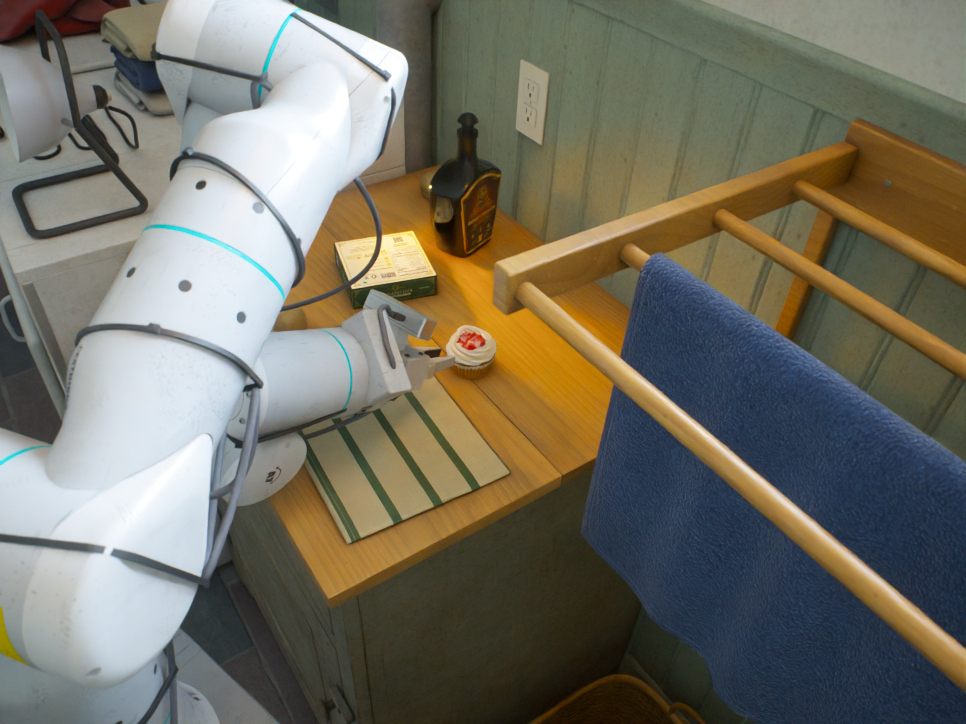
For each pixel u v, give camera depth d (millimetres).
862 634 538
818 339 897
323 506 861
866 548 504
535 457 931
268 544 1158
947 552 451
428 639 1004
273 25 567
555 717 1365
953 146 689
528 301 562
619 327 1129
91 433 430
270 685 1610
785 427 530
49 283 1174
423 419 962
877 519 487
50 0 1818
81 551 392
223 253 482
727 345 545
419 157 1453
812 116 803
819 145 808
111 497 417
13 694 488
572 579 1168
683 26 895
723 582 655
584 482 1001
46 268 1158
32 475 424
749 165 893
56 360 1254
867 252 804
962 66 664
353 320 815
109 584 395
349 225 1308
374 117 579
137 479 431
